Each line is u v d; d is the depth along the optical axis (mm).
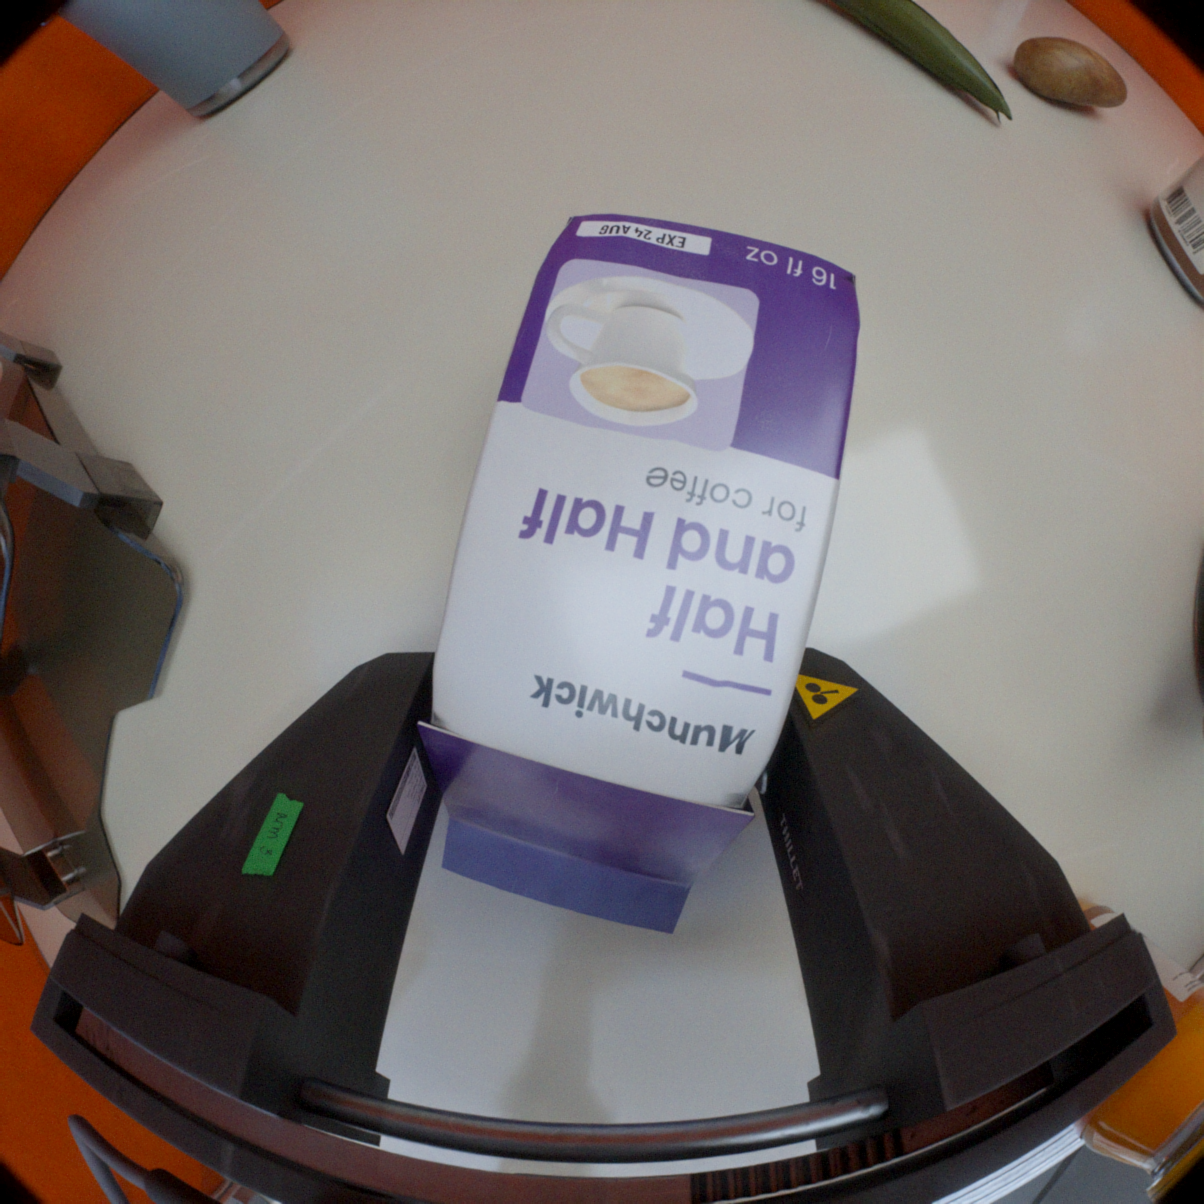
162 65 81
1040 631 119
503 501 79
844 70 114
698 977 134
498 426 79
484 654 80
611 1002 137
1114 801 115
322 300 141
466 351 135
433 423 137
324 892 54
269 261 143
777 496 74
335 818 65
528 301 78
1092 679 116
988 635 121
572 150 129
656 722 77
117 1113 157
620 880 106
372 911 63
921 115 112
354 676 94
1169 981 50
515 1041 142
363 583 141
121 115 162
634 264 75
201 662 150
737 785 77
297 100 142
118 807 162
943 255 117
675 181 126
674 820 82
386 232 137
